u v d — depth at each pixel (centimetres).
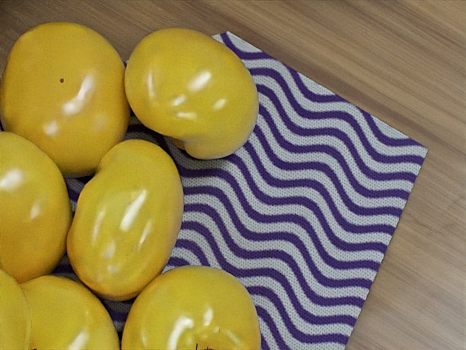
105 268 64.4
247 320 66.1
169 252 67.0
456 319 72.6
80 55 69.8
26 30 77.4
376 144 75.6
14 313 58.5
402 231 74.1
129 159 65.7
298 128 75.8
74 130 69.0
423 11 78.6
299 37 77.8
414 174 75.1
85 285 67.4
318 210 74.2
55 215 66.8
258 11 78.2
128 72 68.8
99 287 65.7
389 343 72.0
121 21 77.8
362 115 76.2
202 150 69.7
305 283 72.8
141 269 64.9
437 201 74.8
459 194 75.0
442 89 77.0
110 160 66.8
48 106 68.7
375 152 75.5
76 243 65.5
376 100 76.7
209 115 67.1
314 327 71.9
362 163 75.2
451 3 78.9
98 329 64.7
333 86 76.8
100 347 64.4
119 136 71.1
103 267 64.4
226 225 73.8
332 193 74.6
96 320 65.0
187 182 74.5
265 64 77.1
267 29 77.9
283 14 78.2
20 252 66.2
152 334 63.8
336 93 76.7
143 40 69.1
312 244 73.5
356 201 74.4
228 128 68.1
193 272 66.0
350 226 73.9
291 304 72.3
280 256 73.2
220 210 74.0
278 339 71.7
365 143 75.6
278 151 75.3
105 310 66.6
